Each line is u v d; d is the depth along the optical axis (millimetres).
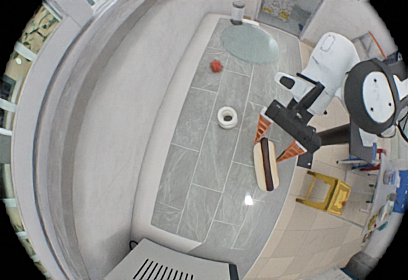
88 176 186
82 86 113
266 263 974
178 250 352
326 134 680
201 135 396
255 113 395
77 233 134
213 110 404
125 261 206
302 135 196
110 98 209
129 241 369
